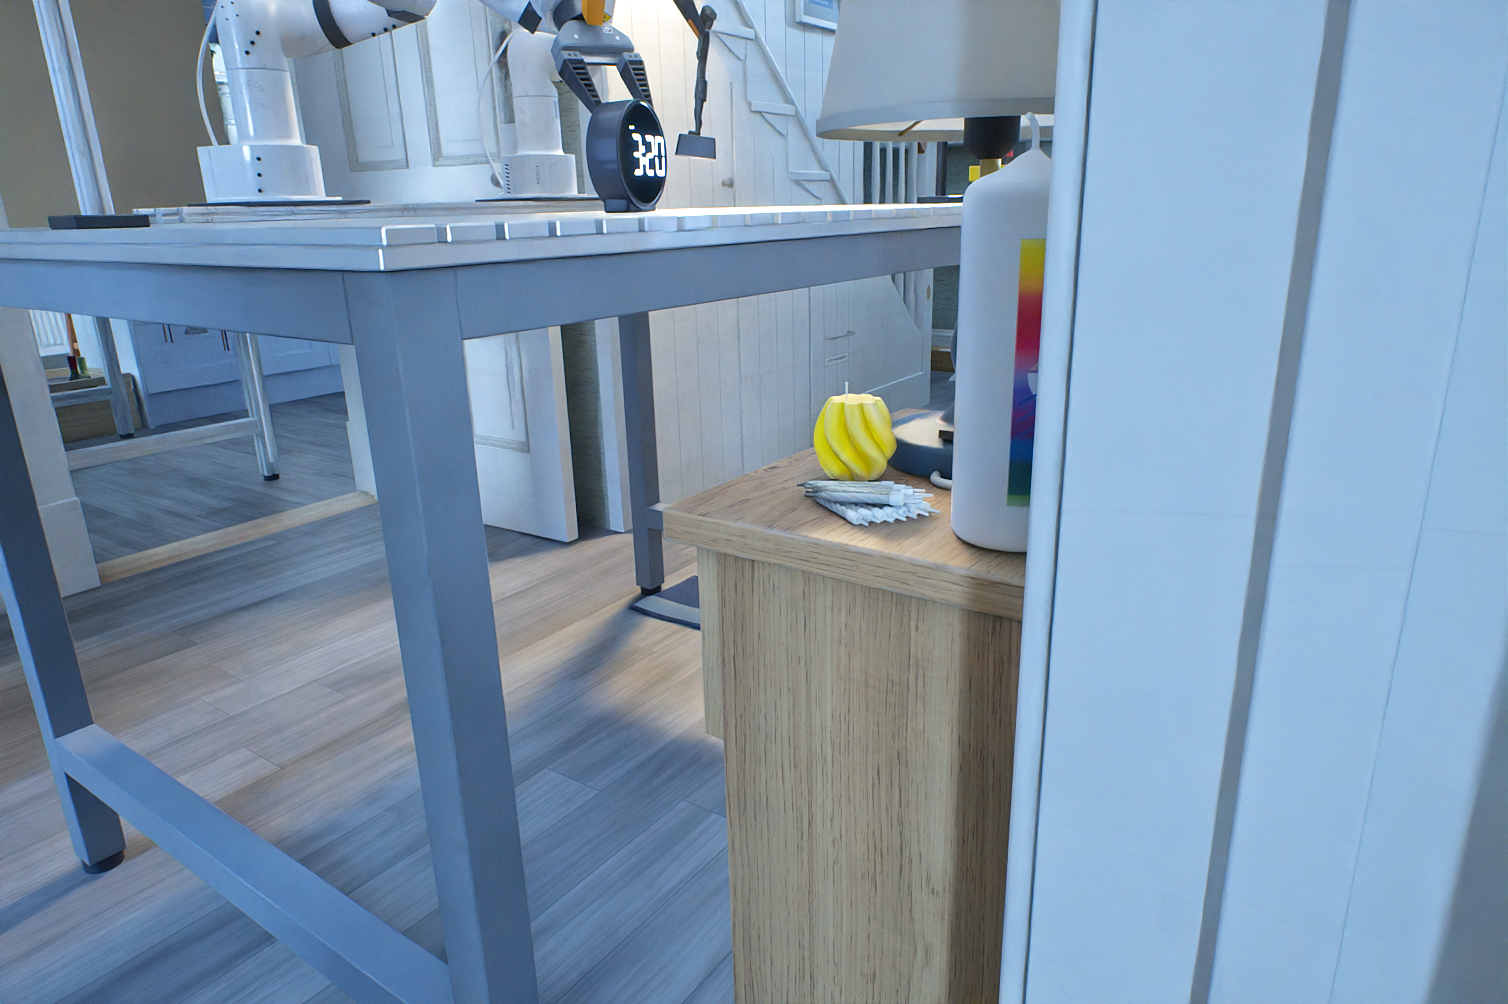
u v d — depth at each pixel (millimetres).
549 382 2475
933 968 610
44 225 2665
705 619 648
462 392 635
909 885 604
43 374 2246
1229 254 278
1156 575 315
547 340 2439
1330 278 254
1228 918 317
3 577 1215
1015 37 532
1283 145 264
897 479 670
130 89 2780
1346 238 250
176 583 2407
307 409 4514
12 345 2186
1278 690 289
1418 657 277
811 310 3312
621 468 2654
